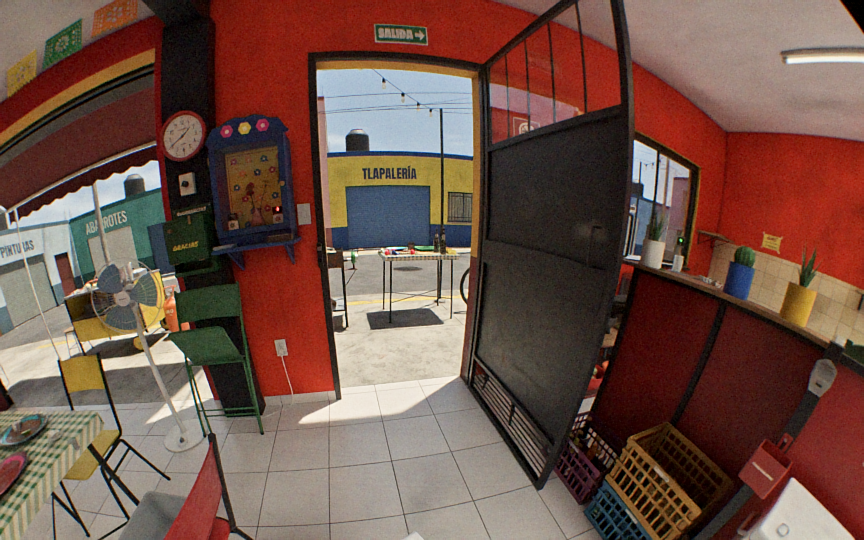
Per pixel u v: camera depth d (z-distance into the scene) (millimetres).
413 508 1217
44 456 486
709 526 448
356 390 2114
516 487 1265
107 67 754
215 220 1273
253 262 1509
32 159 1299
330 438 1662
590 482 1046
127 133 1654
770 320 432
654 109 1216
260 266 1527
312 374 1894
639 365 1073
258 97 1092
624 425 1170
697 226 1732
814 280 779
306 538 1080
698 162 1420
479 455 1486
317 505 1241
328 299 1676
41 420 602
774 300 1247
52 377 2335
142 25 685
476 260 1735
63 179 1713
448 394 2025
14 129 702
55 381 2248
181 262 1213
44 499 408
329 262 2893
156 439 1587
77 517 839
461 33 1015
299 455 1536
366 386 2158
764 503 399
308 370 1876
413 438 1643
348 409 1912
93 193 6541
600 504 963
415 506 1227
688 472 734
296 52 999
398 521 1158
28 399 1877
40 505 390
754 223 1301
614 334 1504
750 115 775
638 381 1082
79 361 945
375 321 3389
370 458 1514
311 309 1691
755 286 1445
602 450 1387
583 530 981
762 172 1024
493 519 1123
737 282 506
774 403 424
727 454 596
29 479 404
